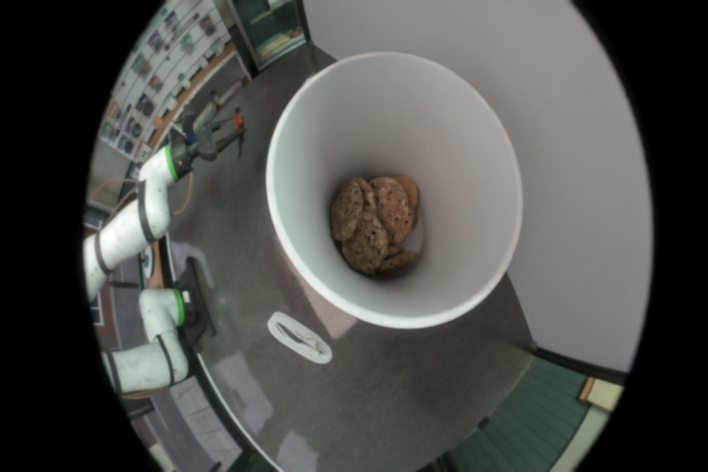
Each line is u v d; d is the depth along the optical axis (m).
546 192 0.237
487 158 0.207
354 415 0.428
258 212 0.525
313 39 0.638
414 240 0.506
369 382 0.449
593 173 0.104
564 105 0.110
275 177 0.156
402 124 0.311
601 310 0.118
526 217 0.325
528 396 0.772
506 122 0.252
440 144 0.299
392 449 0.400
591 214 0.133
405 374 0.453
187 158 0.259
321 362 0.452
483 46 0.181
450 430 0.408
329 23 0.459
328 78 0.183
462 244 0.262
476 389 0.434
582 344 0.182
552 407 0.462
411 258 0.403
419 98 0.243
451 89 0.196
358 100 0.248
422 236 0.512
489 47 0.173
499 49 0.159
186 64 0.432
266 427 0.402
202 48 0.456
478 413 0.414
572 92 0.081
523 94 0.178
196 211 0.529
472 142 0.227
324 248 0.266
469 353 0.458
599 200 0.105
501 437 0.665
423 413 0.427
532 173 0.254
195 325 0.422
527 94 0.170
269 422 0.408
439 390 0.440
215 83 0.794
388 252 0.396
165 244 0.919
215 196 0.537
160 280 0.651
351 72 0.195
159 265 0.676
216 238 0.511
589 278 0.161
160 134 0.502
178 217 0.526
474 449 0.757
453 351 0.461
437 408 0.429
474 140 0.221
